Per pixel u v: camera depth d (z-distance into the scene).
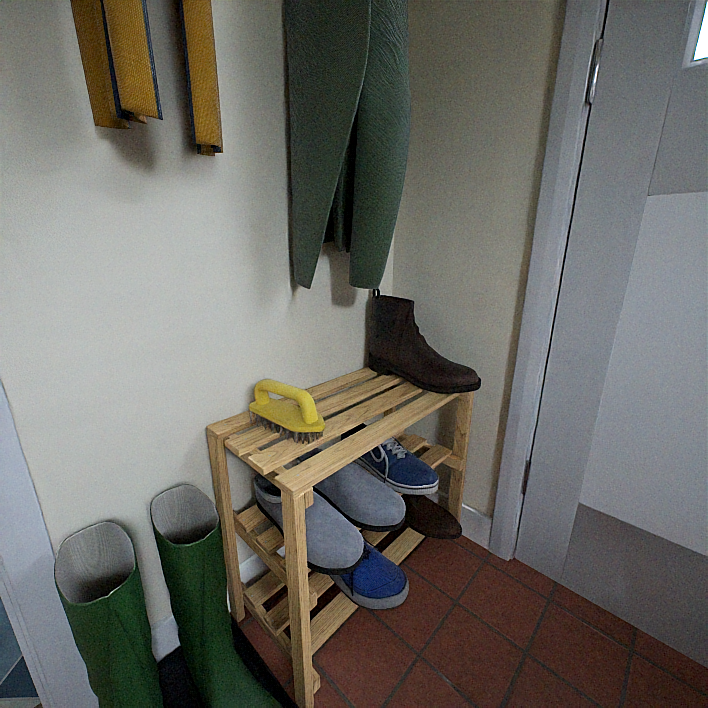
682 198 0.562
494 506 0.911
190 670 0.613
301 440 0.596
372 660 0.691
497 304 0.796
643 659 0.692
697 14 0.517
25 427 0.474
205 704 0.581
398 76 0.597
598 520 0.748
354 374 0.891
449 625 0.754
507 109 0.702
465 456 0.896
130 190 0.505
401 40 0.591
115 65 0.385
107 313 0.515
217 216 0.600
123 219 0.506
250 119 0.608
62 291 0.473
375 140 0.617
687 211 0.562
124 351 0.540
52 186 0.445
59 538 0.528
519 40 0.664
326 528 0.592
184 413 0.628
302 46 0.572
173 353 0.594
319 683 0.616
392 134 0.615
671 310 0.600
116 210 0.498
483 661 0.690
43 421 0.486
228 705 0.557
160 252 0.549
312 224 0.629
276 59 0.619
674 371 0.614
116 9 0.374
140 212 0.519
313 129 0.589
